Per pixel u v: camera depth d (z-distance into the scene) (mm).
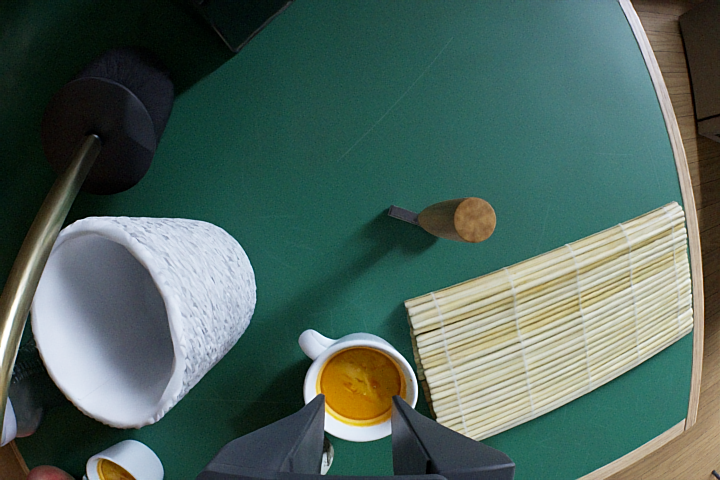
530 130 263
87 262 184
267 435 109
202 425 281
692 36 838
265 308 273
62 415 284
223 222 269
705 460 1035
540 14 255
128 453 253
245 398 279
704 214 957
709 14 709
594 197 266
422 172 266
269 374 277
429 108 262
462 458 95
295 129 264
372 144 265
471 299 261
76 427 284
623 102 260
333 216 268
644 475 1031
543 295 264
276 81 261
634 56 256
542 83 260
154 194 268
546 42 257
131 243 147
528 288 260
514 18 256
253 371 277
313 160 266
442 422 269
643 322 264
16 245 271
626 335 265
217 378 278
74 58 258
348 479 83
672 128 261
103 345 200
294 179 267
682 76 921
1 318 100
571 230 268
